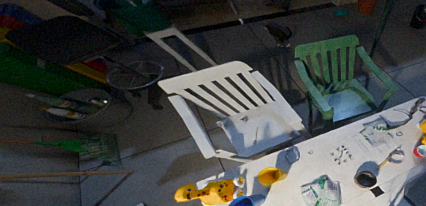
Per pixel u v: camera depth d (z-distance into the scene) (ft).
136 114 4.481
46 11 4.307
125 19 3.521
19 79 3.549
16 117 3.424
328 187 1.557
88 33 2.819
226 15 6.838
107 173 3.373
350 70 3.222
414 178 1.725
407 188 1.607
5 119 3.276
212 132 4.323
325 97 3.223
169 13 6.738
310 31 6.562
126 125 4.315
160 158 3.947
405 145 1.900
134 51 5.620
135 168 3.815
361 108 3.134
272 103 3.103
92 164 3.817
